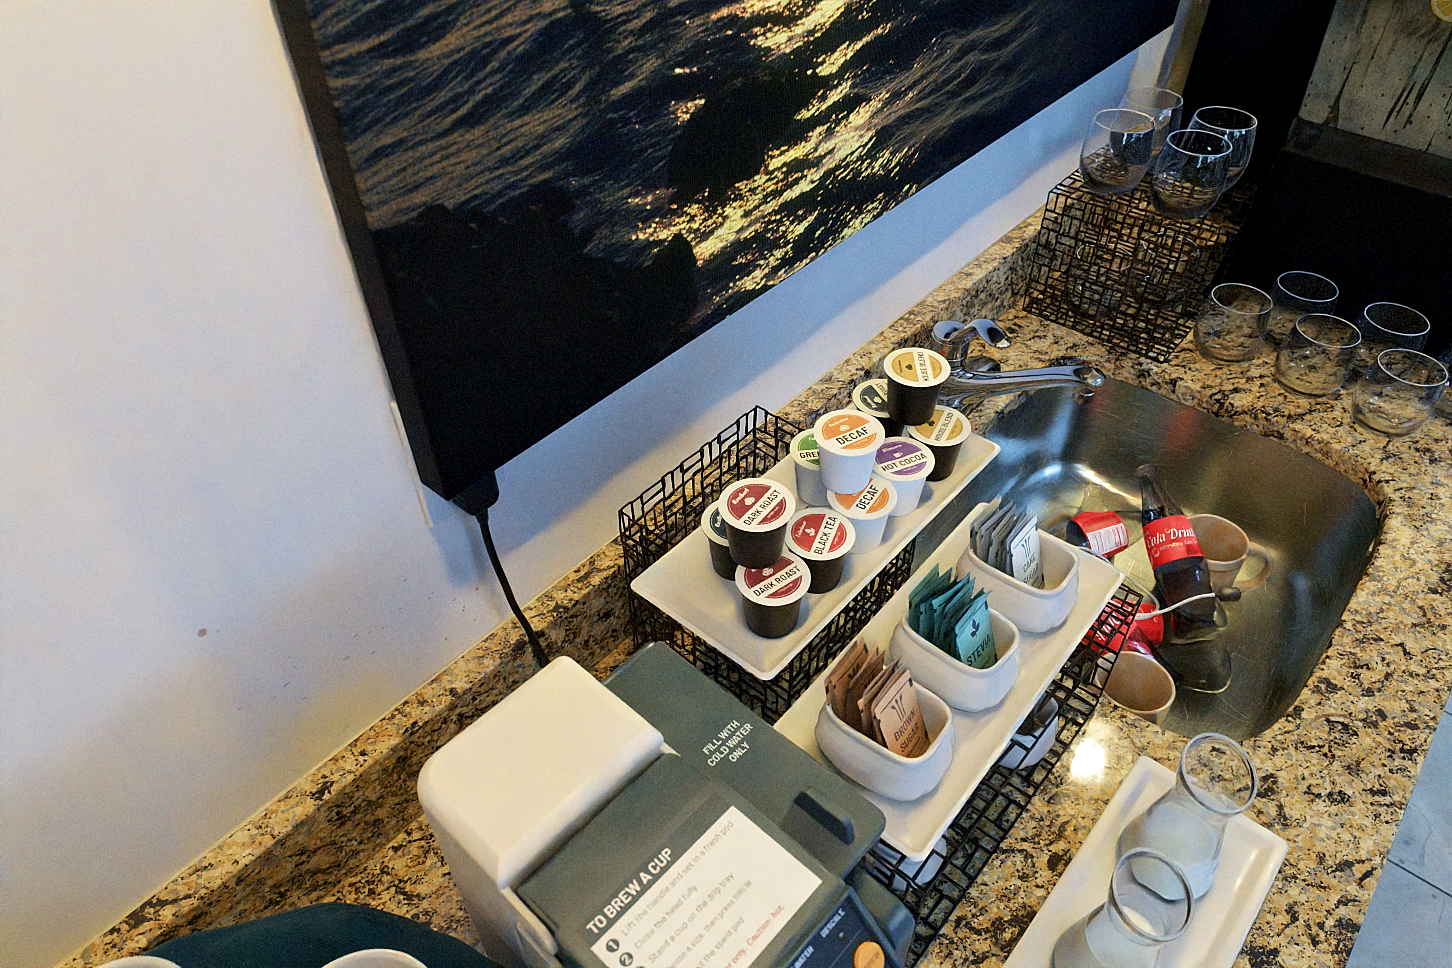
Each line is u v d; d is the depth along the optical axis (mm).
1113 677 1083
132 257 474
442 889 767
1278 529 1249
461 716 796
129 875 642
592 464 831
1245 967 720
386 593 710
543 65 563
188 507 556
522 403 675
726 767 560
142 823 632
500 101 551
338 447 619
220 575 593
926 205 1094
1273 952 728
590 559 884
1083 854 769
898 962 482
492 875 493
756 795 547
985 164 1164
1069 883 753
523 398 673
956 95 955
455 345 605
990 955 728
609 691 573
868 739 622
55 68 416
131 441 514
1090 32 1134
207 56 460
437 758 537
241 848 686
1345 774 834
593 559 884
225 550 588
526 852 501
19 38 402
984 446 814
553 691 569
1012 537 718
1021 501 1359
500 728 551
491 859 496
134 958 473
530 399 679
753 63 703
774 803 543
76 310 465
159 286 490
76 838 598
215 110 473
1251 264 1314
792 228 837
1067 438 1367
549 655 855
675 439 912
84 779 583
